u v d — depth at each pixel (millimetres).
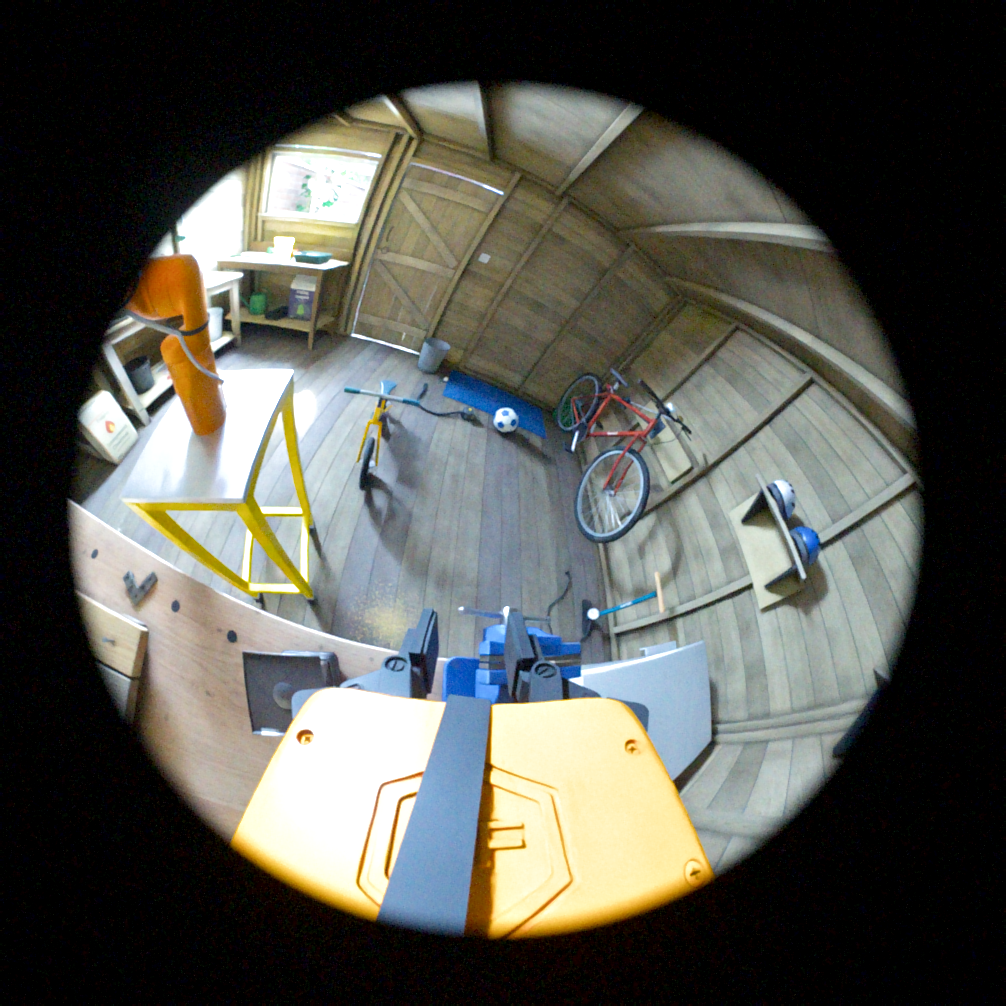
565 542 1917
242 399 334
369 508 1321
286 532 1004
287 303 1502
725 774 330
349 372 1757
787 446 754
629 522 1313
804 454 649
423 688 91
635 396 2110
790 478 734
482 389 2477
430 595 1252
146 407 551
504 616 363
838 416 428
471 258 1503
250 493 307
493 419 2294
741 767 316
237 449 296
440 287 1741
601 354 2279
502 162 680
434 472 1666
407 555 1302
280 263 871
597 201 803
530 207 1053
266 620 230
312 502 1156
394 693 69
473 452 1938
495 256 1488
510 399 2627
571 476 2421
